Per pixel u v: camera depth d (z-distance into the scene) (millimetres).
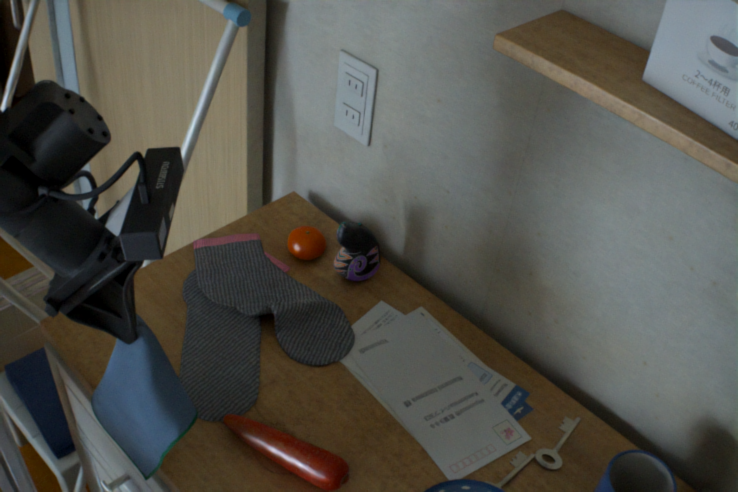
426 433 886
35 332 1906
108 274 617
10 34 2631
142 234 558
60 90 568
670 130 598
